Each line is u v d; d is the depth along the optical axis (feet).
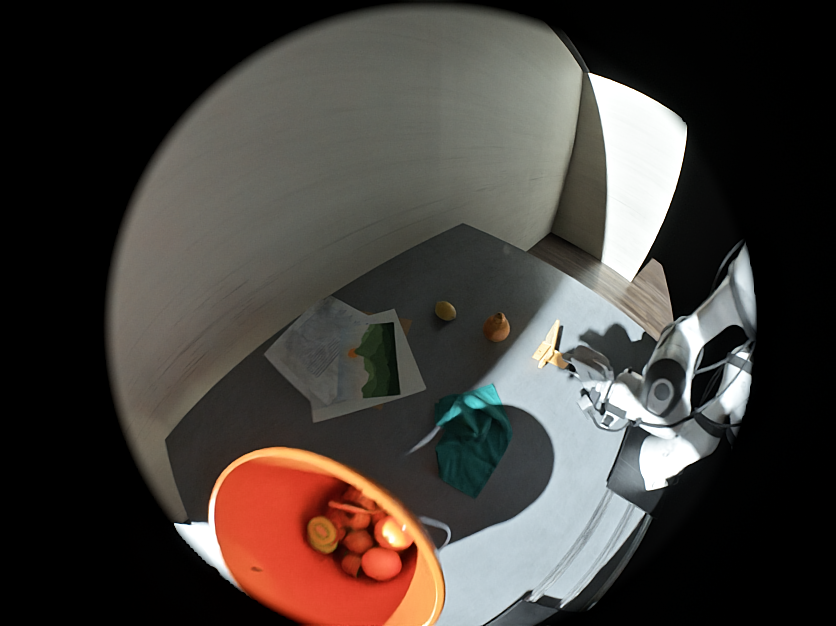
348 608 0.281
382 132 1.636
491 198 3.765
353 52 0.718
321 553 0.673
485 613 0.454
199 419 1.208
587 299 2.277
